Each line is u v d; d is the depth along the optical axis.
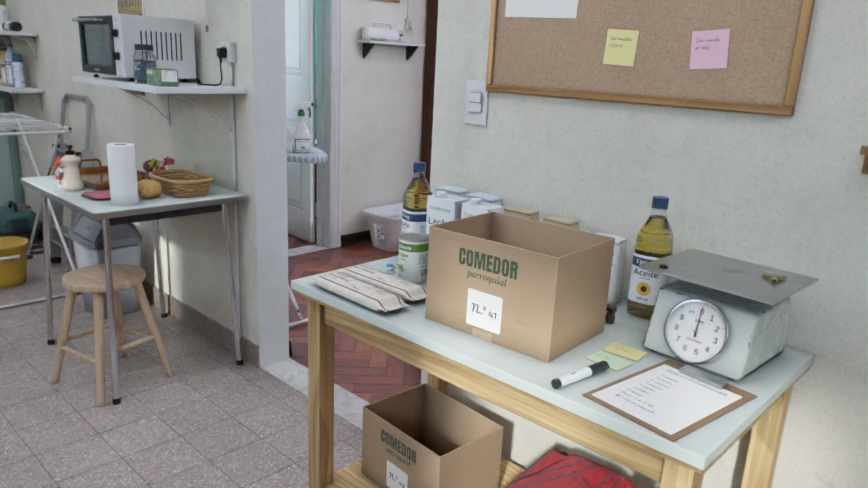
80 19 2.673
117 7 3.271
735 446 1.474
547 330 1.205
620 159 1.554
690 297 1.242
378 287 1.524
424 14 4.889
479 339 1.308
